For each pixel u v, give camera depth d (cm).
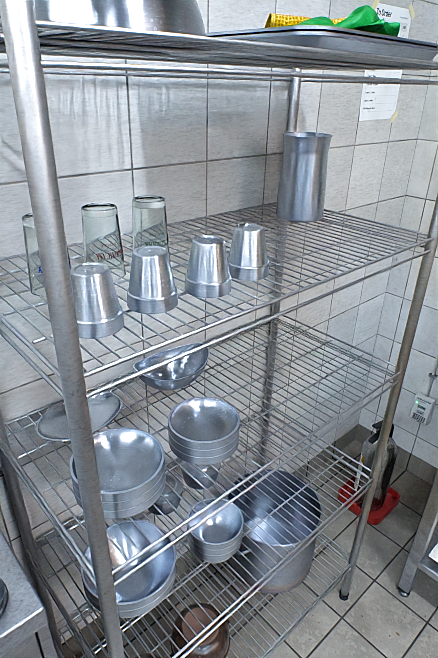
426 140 163.4
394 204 171.8
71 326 45.7
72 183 86.7
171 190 102.4
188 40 43.5
